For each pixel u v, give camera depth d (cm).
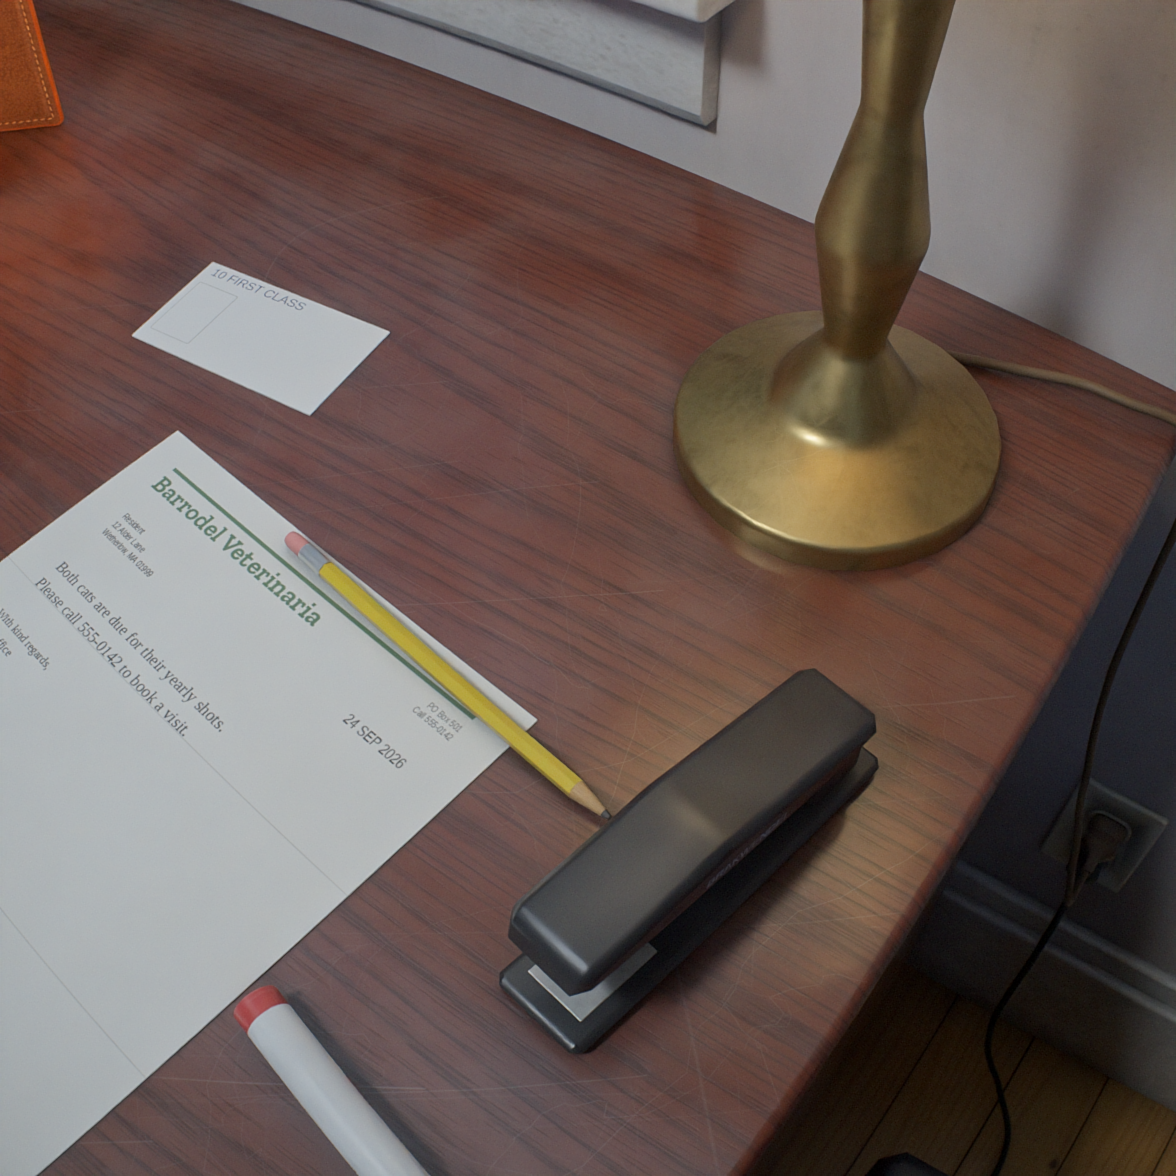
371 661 49.7
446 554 53.1
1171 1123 106.7
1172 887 89.8
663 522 54.3
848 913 43.6
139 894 43.3
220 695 48.6
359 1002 41.3
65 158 71.0
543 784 46.7
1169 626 74.4
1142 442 57.5
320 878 44.0
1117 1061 107.2
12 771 46.2
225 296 62.9
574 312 62.3
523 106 73.5
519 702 48.8
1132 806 86.0
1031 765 90.9
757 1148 38.6
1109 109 56.2
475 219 66.8
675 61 67.5
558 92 76.3
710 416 55.5
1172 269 59.5
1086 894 96.9
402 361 60.1
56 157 71.1
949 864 45.4
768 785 41.0
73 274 64.3
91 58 78.2
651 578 52.5
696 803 40.1
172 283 63.7
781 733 42.7
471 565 52.8
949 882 105.3
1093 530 54.3
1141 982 98.0
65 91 75.8
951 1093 109.9
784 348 56.7
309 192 68.3
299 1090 37.9
